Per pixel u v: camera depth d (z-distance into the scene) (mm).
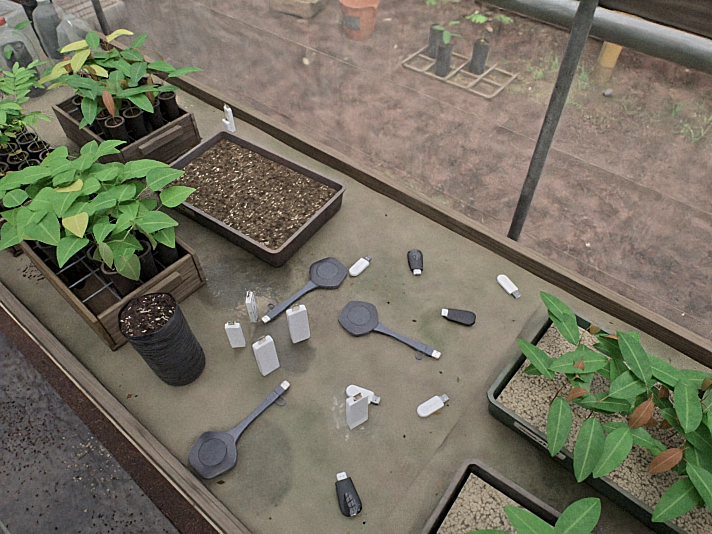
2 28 1761
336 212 1153
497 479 717
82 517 1478
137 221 869
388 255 1068
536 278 1026
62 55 1601
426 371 896
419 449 809
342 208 1161
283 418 844
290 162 1170
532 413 794
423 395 867
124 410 814
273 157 1195
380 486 773
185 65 3123
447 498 700
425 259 1062
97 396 830
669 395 810
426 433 825
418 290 1010
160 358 785
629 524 734
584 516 639
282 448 814
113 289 1002
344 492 755
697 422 683
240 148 1225
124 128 1145
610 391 731
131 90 1102
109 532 1452
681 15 713
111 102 1062
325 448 810
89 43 1231
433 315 972
